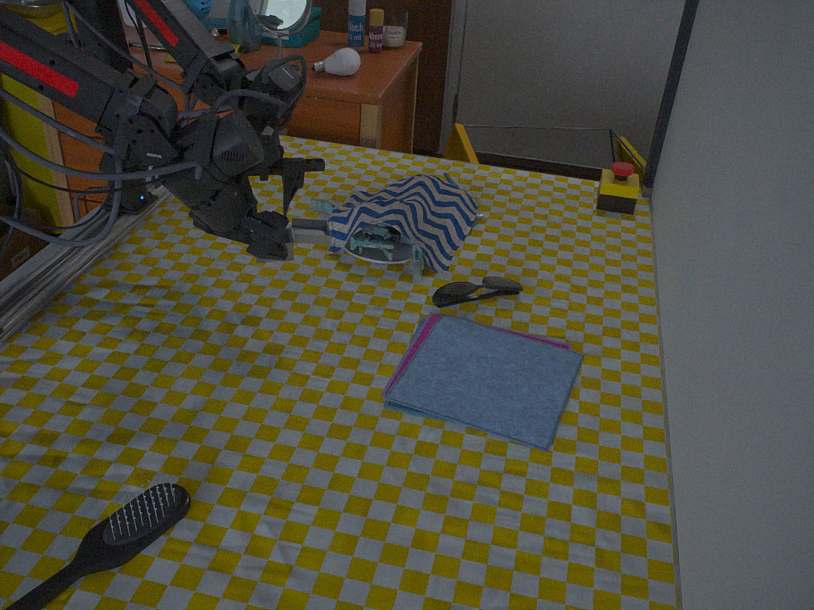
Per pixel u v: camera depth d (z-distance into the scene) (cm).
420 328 112.3
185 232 132.0
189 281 119.5
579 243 137.3
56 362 101.6
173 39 112.7
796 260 60.5
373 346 108.6
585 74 319.8
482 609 74.8
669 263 119.5
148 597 73.7
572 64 318.8
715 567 67.6
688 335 96.1
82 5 115.7
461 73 330.2
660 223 136.4
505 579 77.8
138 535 77.7
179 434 92.0
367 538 81.0
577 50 315.6
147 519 79.3
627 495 88.2
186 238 130.4
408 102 215.3
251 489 85.6
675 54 142.4
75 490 84.0
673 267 115.4
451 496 86.5
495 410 98.2
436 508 84.9
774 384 60.5
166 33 112.7
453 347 108.5
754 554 58.3
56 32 231.4
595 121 328.8
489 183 155.9
